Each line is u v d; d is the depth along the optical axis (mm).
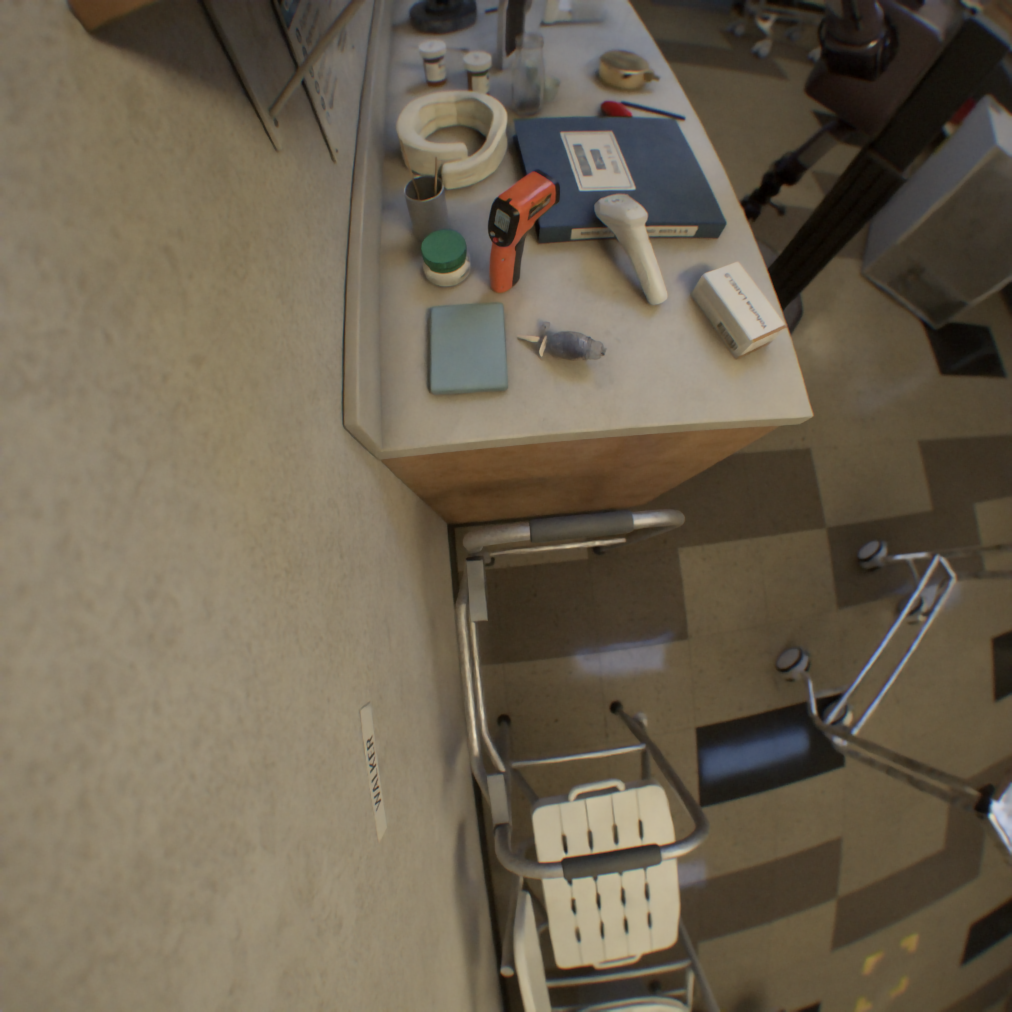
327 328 435
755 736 1313
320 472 396
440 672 930
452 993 523
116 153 136
